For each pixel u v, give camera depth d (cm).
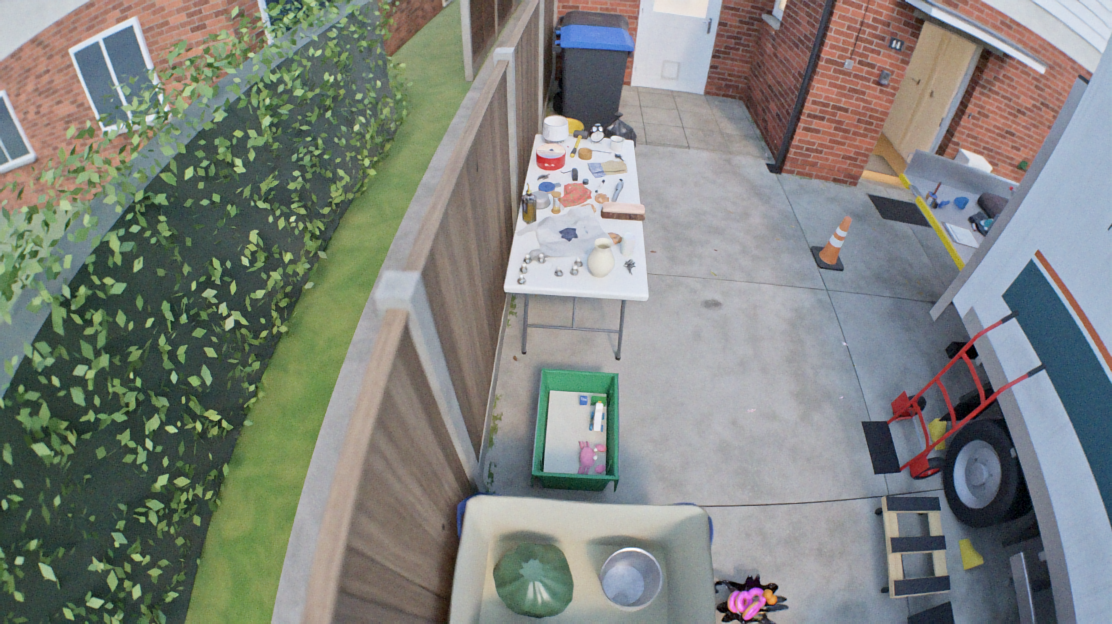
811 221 396.2
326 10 323.7
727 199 406.4
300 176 283.6
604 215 259.9
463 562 169.8
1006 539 167.0
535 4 300.9
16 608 67.1
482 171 194.7
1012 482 175.3
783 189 426.3
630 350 297.2
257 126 234.9
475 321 207.1
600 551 218.2
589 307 318.1
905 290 347.5
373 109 399.8
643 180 416.5
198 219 197.3
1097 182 120.4
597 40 385.4
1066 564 119.4
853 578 204.9
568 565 197.8
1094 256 127.3
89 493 122.6
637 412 269.7
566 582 184.9
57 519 101.7
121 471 144.4
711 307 322.9
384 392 98.8
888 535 207.6
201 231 201.1
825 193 429.5
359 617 82.9
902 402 252.3
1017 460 176.2
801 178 442.8
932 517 211.7
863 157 415.4
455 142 450.7
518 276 230.9
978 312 215.3
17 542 78.0
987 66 301.3
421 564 130.9
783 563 213.3
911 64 463.3
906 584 186.6
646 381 283.2
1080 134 125.9
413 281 112.4
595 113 446.1
